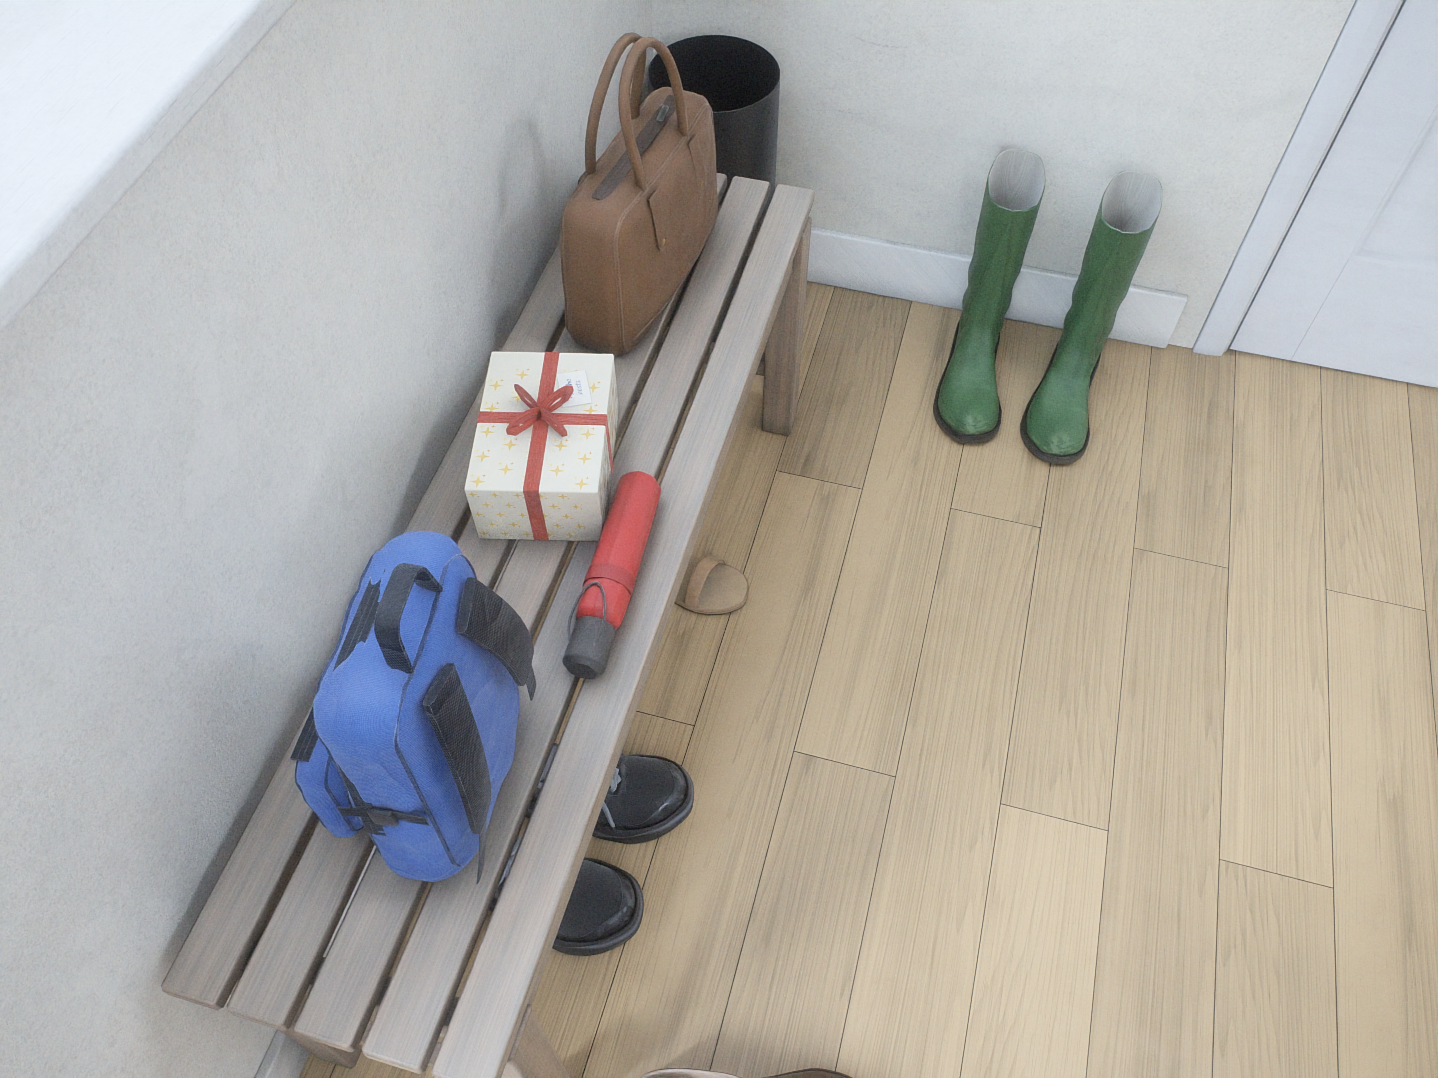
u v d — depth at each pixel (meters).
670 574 1.253
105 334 0.809
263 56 0.911
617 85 1.749
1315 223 1.815
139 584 0.907
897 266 2.079
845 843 1.545
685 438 1.362
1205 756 1.616
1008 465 1.914
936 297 2.112
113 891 0.963
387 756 0.847
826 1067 1.386
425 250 1.255
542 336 1.459
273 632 1.122
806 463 1.917
